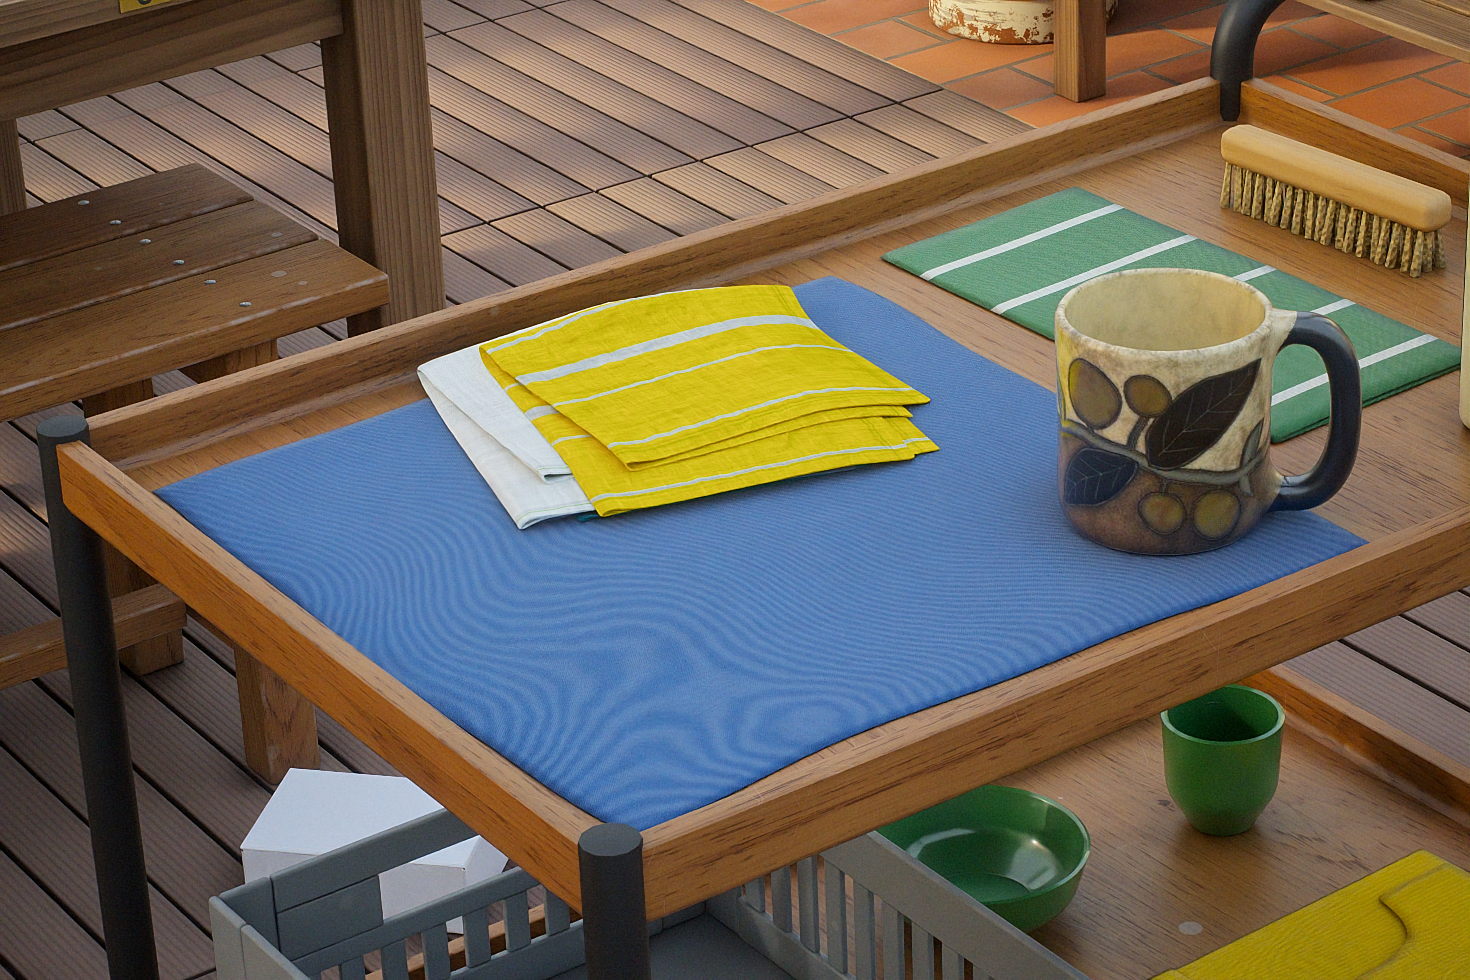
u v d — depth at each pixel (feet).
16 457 12.937
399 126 10.568
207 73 16.258
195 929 10.256
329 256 10.578
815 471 5.855
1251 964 6.778
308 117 15.733
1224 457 5.533
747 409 5.987
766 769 5.103
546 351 6.197
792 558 5.648
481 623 5.506
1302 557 5.583
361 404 6.197
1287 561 5.574
